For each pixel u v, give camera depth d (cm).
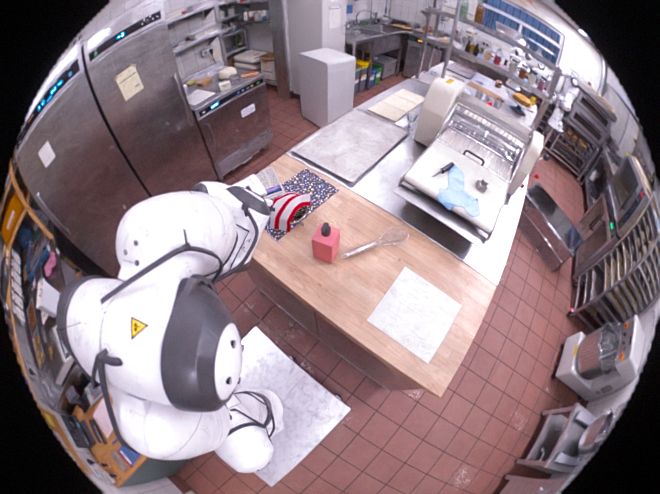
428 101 115.3
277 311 180.9
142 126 133.7
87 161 108.8
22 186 68.9
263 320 177.2
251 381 74.3
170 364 14.7
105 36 60.7
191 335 16.1
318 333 147.5
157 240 19.7
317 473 124.2
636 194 90.4
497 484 105.2
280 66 285.7
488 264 100.0
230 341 19.0
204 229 25.1
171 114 148.0
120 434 14.3
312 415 69.6
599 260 150.0
